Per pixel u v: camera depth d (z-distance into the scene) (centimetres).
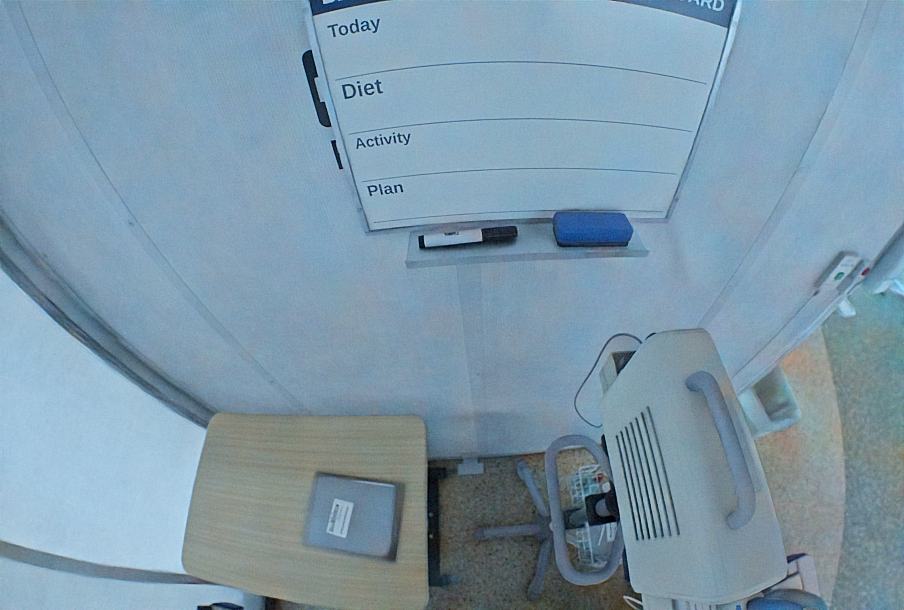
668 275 60.5
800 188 42.4
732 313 72.7
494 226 47.6
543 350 79.4
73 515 38.8
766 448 145.5
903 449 125.7
